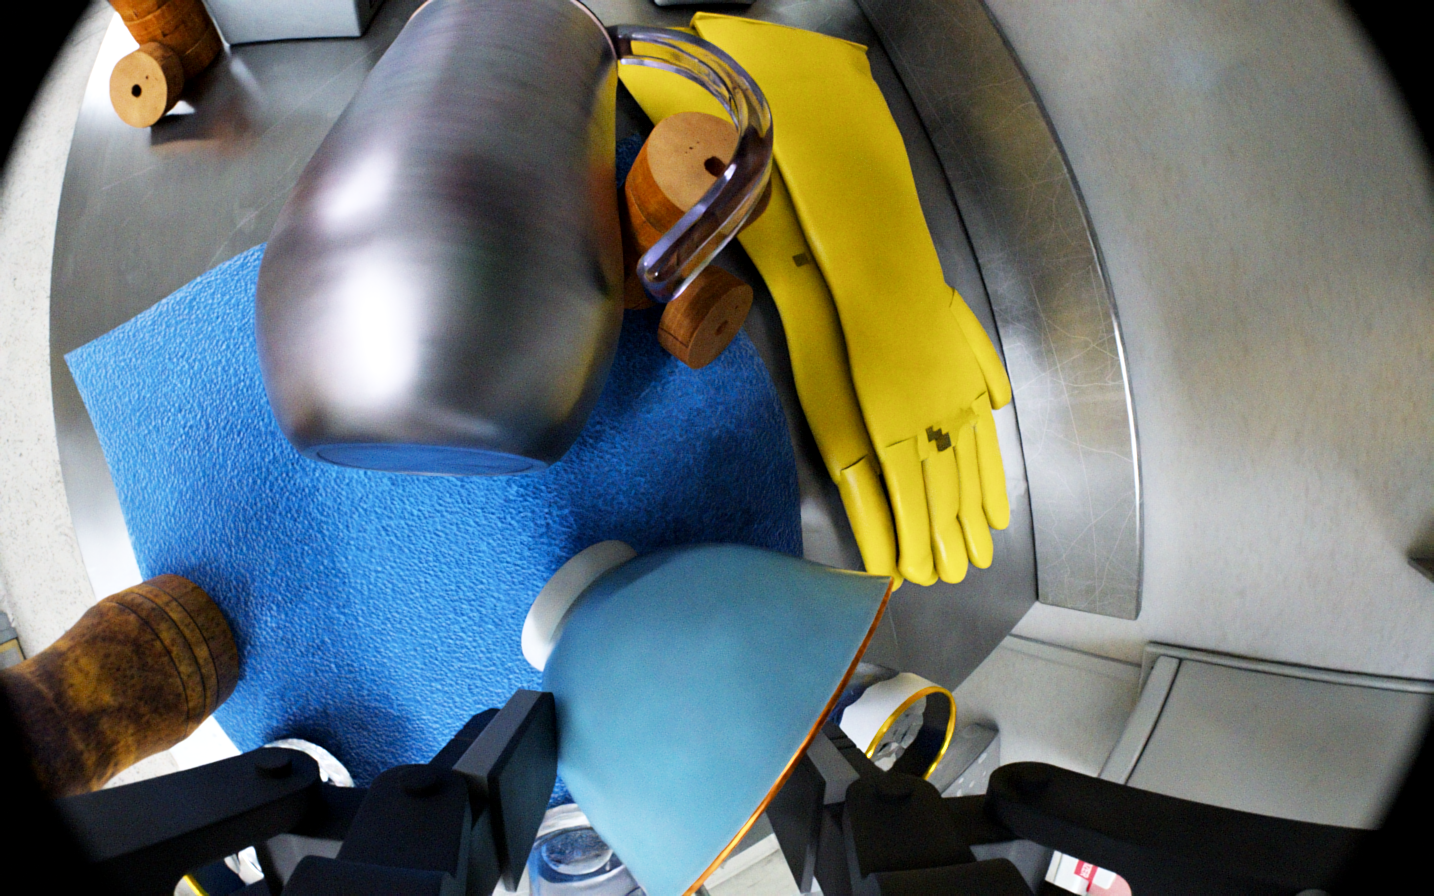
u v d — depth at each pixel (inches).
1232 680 5.41
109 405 2.53
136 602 2.09
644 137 6.19
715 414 6.49
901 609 8.14
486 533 5.09
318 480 4.16
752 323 6.88
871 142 7.40
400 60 2.22
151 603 2.27
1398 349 2.15
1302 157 2.86
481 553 5.05
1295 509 4.60
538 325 2.55
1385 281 2.13
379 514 4.50
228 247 3.48
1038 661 11.73
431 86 2.14
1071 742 10.69
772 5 7.59
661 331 5.33
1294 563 4.62
